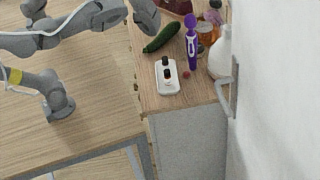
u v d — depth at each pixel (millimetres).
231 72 1120
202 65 1415
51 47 1114
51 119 1265
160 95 1331
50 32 1083
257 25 807
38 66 1476
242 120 1089
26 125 1270
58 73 1435
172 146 1452
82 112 1287
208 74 1380
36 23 1094
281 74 719
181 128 1387
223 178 1665
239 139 1167
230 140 1306
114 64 1440
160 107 1292
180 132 1402
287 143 750
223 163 1584
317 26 538
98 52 1498
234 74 1058
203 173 1612
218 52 1279
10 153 1193
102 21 1135
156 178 2104
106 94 1335
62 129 1243
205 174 1620
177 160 1519
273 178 881
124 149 2260
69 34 1119
